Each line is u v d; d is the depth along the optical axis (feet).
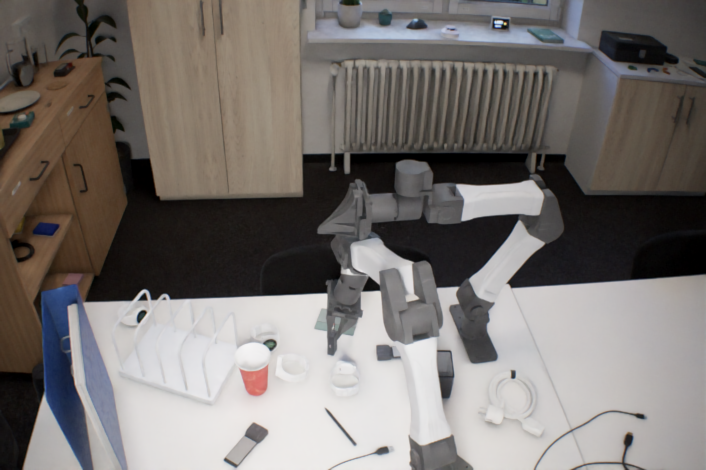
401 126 10.982
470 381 4.473
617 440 4.009
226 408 4.245
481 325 4.689
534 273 9.250
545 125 11.613
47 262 7.147
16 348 6.874
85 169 8.178
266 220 10.297
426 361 3.403
